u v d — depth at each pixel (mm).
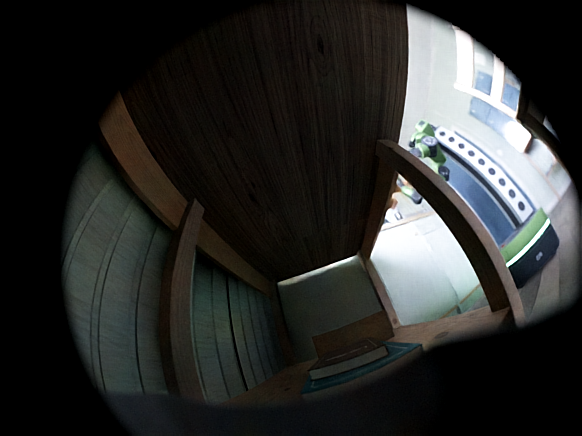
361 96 207
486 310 165
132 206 131
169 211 214
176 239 223
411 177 276
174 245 216
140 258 156
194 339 250
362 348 288
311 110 225
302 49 90
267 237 539
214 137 197
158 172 165
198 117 141
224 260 437
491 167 388
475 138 956
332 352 389
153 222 204
